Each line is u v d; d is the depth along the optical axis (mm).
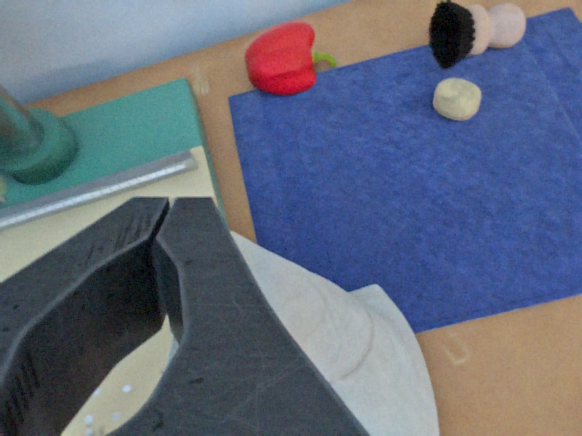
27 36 607
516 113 564
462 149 554
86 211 518
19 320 81
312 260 524
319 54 595
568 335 463
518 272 490
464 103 532
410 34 638
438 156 555
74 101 668
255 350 75
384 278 506
